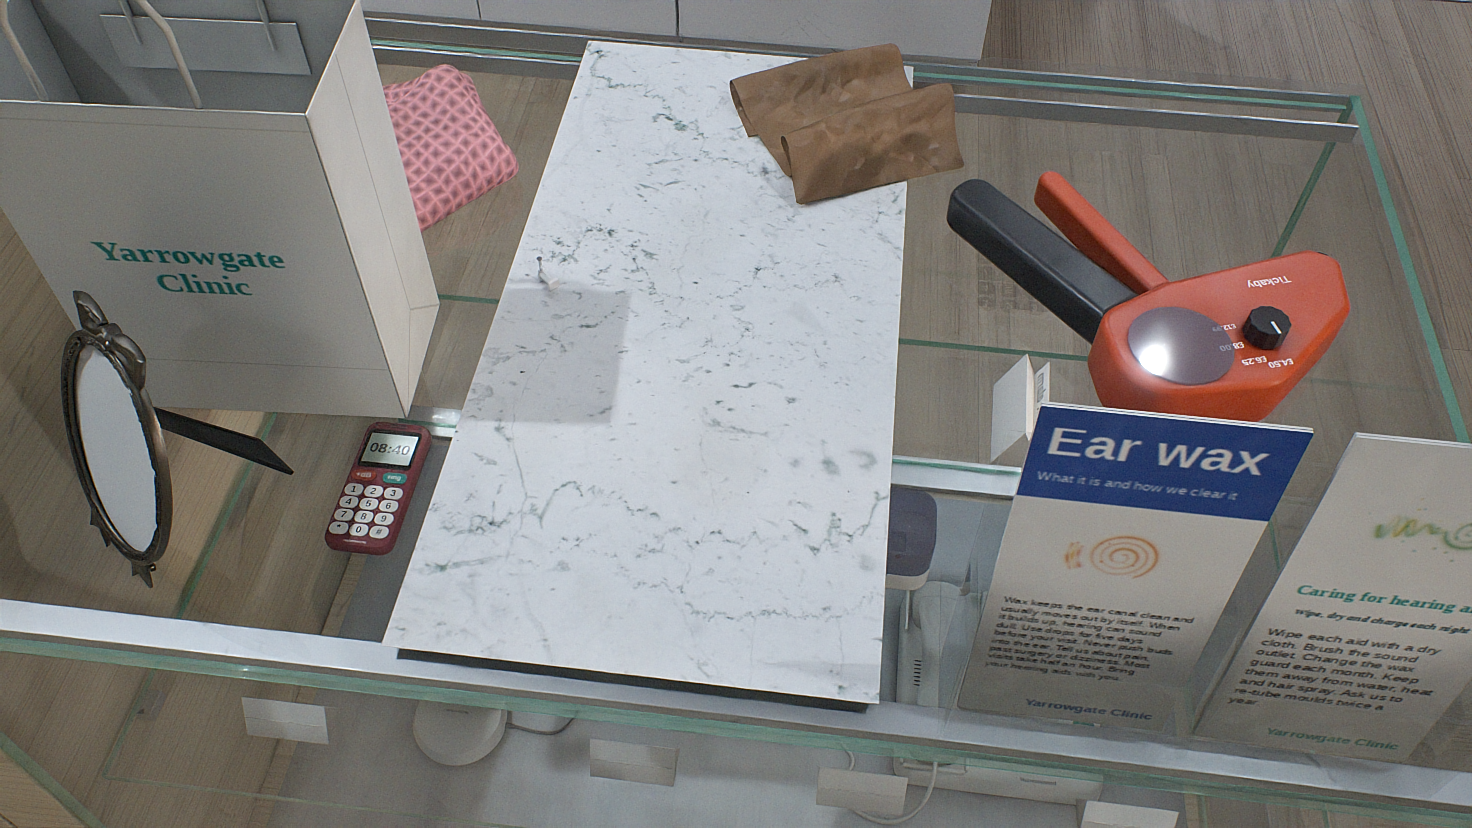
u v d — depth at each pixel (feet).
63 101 2.137
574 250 2.660
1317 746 1.930
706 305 2.558
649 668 2.030
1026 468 1.573
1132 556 1.668
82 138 1.860
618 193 2.779
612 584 2.131
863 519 2.221
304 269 2.055
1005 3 8.780
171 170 1.900
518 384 2.418
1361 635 1.725
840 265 2.637
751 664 2.036
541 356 2.465
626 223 2.716
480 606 2.102
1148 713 1.925
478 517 2.218
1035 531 1.656
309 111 1.811
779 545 2.185
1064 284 2.449
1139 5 8.772
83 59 2.119
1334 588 1.662
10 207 1.981
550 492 2.254
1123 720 1.947
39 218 1.997
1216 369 2.276
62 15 2.052
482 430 2.344
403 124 2.684
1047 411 1.498
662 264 2.635
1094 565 1.691
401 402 2.326
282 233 1.992
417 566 2.152
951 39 7.692
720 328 2.517
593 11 7.858
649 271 2.621
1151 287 2.454
